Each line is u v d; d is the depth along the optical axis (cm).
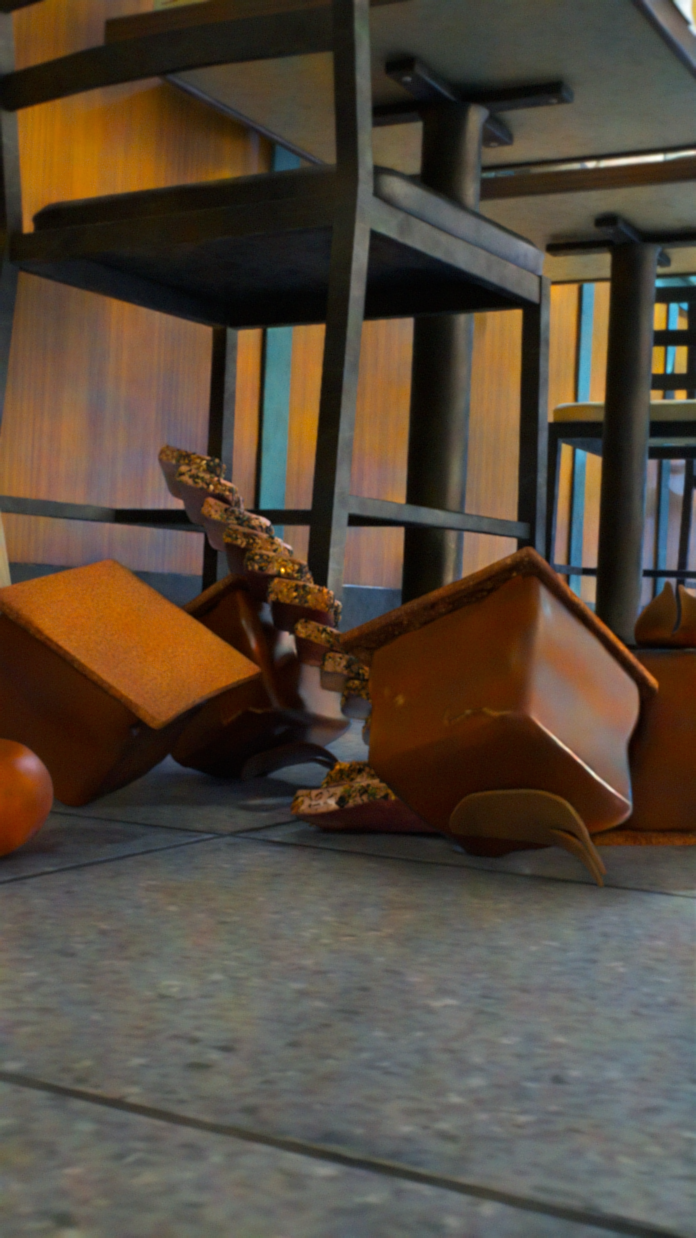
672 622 60.9
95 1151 24.2
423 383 182.5
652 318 247.7
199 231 133.0
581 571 287.2
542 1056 30.4
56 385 173.8
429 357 182.0
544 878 50.9
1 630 60.8
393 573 252.3
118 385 184.0
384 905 45.1
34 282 169.7
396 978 36.3
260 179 132.2
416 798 51.9
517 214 239.4
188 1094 27.1
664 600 60.4
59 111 172.2
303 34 124.9
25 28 166.5
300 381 222.6
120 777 63.7
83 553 179.5
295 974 36.2
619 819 52.0
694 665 59.8
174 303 167.0
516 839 52.5
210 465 69.4
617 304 247.0
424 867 52.0
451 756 49.9
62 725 61.3
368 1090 27.8
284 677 71.4
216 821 60.5
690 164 214.3
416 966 37.6
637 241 244.8
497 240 145.1
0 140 144.2
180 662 62.3
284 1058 29.5
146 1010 32.5
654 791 59.4
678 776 59.7
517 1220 22.2
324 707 73.3
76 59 137.1
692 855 57.2
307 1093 27.5
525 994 35.3
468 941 40.7
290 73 180.1
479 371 280.1
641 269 245.8
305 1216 22.0
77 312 176.5
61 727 61.4
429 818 52.8
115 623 62.5
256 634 71.6
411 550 183.1
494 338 285.7
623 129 195.3
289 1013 32.8
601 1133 26.1
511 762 49.6
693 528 412.7
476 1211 22.4
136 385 187.2
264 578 69.2
